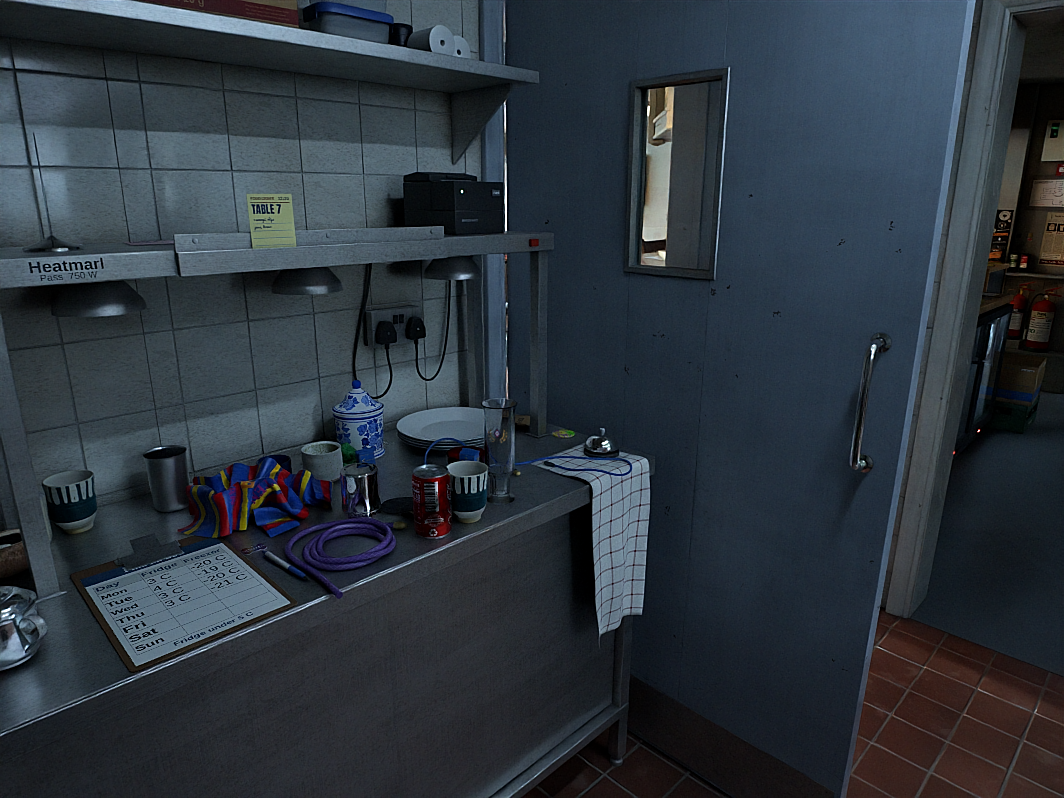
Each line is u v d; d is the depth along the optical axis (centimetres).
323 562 110.4
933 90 112.7
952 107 111.3
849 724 146.3
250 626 94.9
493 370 196.9
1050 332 546.0
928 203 116.6
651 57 149.0
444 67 139.0
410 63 133.7
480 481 123.2
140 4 99.9
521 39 174.3
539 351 166.2
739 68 135.5
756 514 152.8
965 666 223.8
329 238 120.0
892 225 121.4
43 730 78.4
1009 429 456.8
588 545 157.7
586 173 168.0
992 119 202.4
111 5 97.5
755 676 161.4
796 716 155.4
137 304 109.9
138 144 125.0
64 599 100.9
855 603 140.1
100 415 129.6
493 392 198.7
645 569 179.7
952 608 256.4
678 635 176.0
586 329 178.0
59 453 126.0
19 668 85.6
